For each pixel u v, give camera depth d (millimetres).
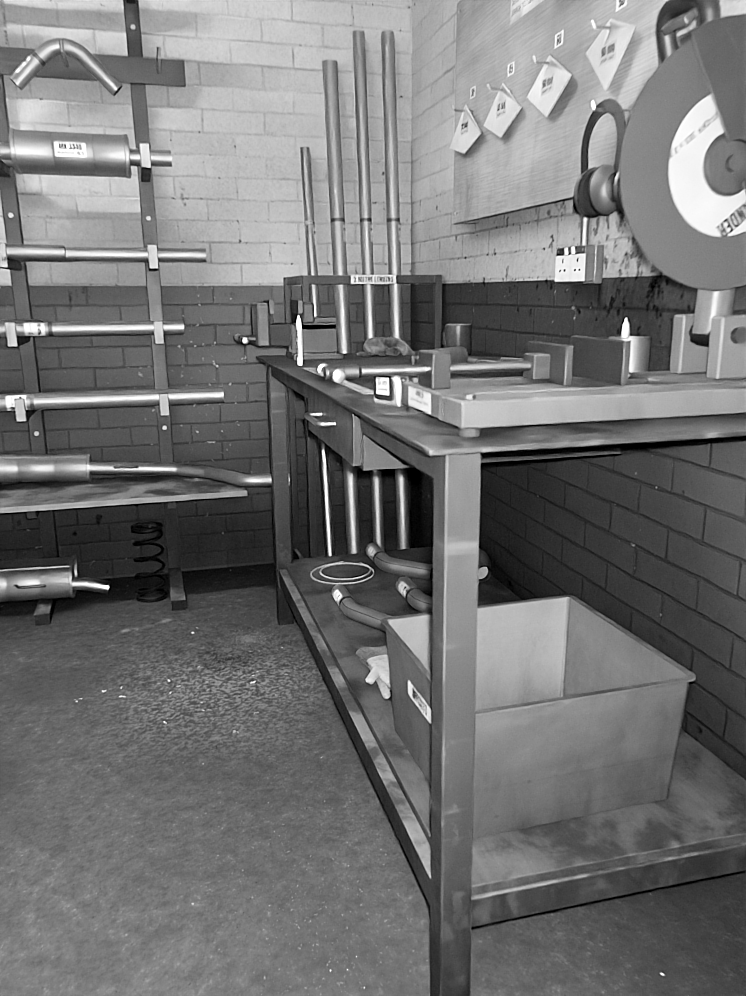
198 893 1565
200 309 3135
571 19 1878
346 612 2279
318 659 2136
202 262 3099
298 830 1739
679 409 1210
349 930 1471
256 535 3399
